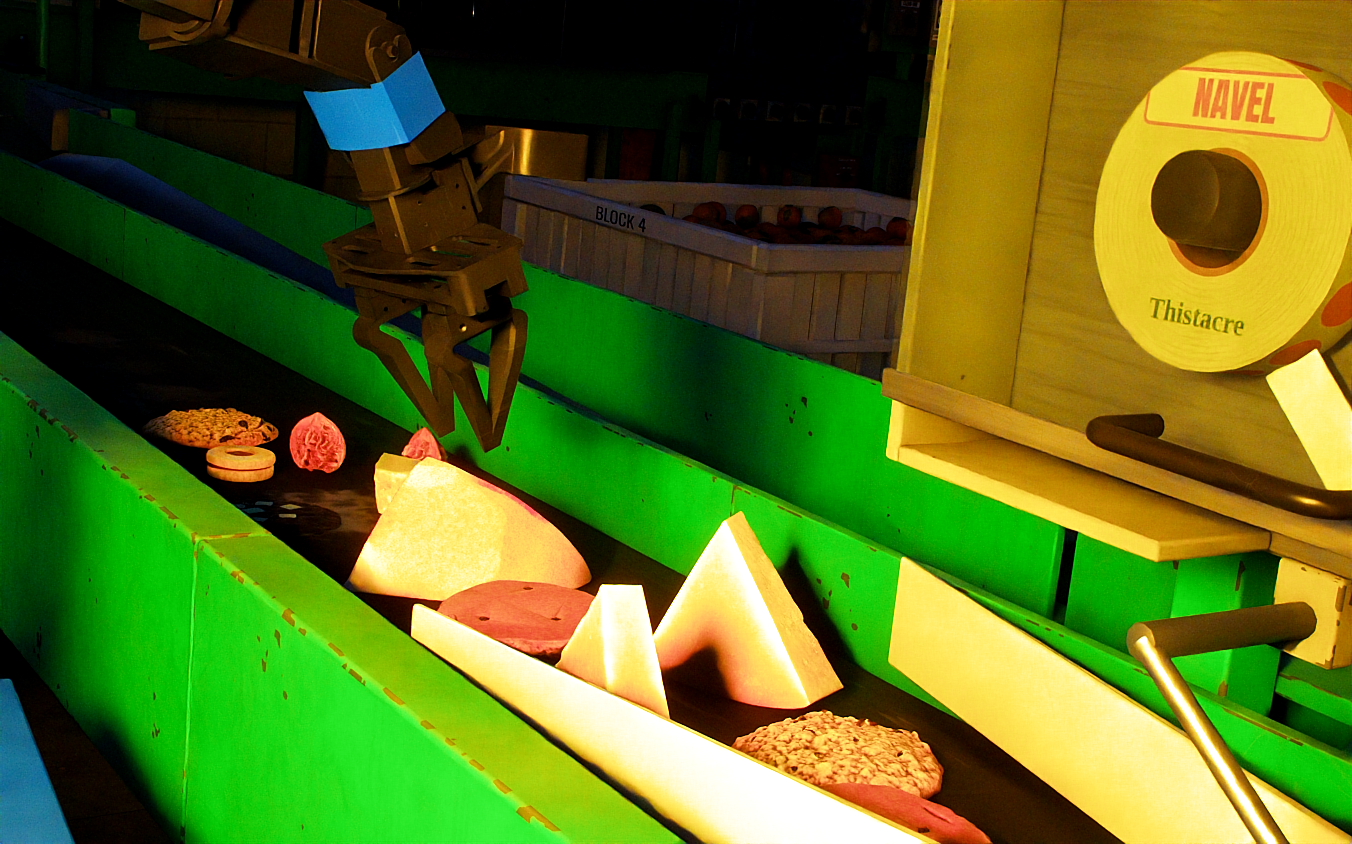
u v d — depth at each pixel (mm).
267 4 911
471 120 8063
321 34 928
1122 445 643
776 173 7870
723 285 4303
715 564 1055
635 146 7527
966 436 829
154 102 7332
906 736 973
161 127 7369
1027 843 893
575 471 1393
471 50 6277
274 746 951
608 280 4731
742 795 771
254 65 935
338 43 937
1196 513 739
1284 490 589
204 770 1039
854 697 1068
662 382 1826
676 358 1804
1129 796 877
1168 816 850
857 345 4325
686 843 721
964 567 1478
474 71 6349
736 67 6910
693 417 1784
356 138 982
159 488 1125
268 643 953
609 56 6558
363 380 1697
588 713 835
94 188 3139
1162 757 854
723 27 6831
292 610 936
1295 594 713
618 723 821
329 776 895
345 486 1417
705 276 4361
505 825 749
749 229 5227
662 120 6783
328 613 937
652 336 1837
